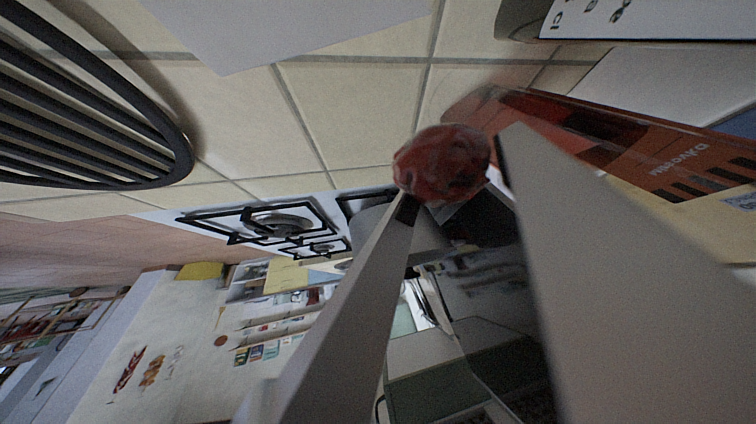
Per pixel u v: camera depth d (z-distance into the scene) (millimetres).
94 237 1294
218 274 2481
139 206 173
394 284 52
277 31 59
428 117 144
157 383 1789
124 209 172
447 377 482
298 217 331
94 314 2995
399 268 55
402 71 108
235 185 173
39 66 69
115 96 91
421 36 94
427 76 114
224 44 60
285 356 2215
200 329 2319
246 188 181
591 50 120
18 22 58
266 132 127
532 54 114
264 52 64
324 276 2545
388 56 99
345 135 144
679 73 98
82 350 2656
